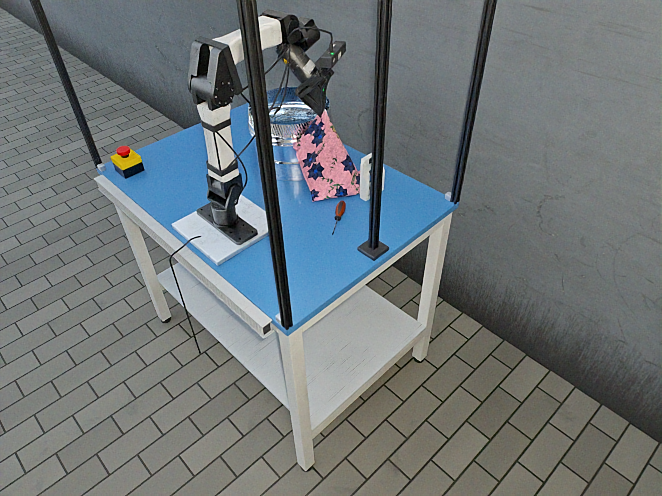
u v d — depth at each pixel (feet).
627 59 3.999
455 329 6.820
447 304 7.149
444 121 5.646
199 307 6.206
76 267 7.883
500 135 5.198
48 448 5.715
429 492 5.264
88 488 5.376
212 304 6.237
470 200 5.929
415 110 5.882
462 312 7.035
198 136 5.796
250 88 2.470
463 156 4.401
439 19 5.067
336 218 4.569
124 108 11.797
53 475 5.487
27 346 6.777
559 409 5.921
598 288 5.220
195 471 5.483
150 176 5.218
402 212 4.684
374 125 3.502
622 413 5.793
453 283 6.880
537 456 5.517
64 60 13.999
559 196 5.036
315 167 4.780
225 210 4.333
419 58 5.481
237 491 5.317
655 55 3.845
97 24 11.802
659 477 5.322
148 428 5.866
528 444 5.619
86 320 7.087
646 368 5.261
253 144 5.638
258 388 6.222
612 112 4.277
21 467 5.561
